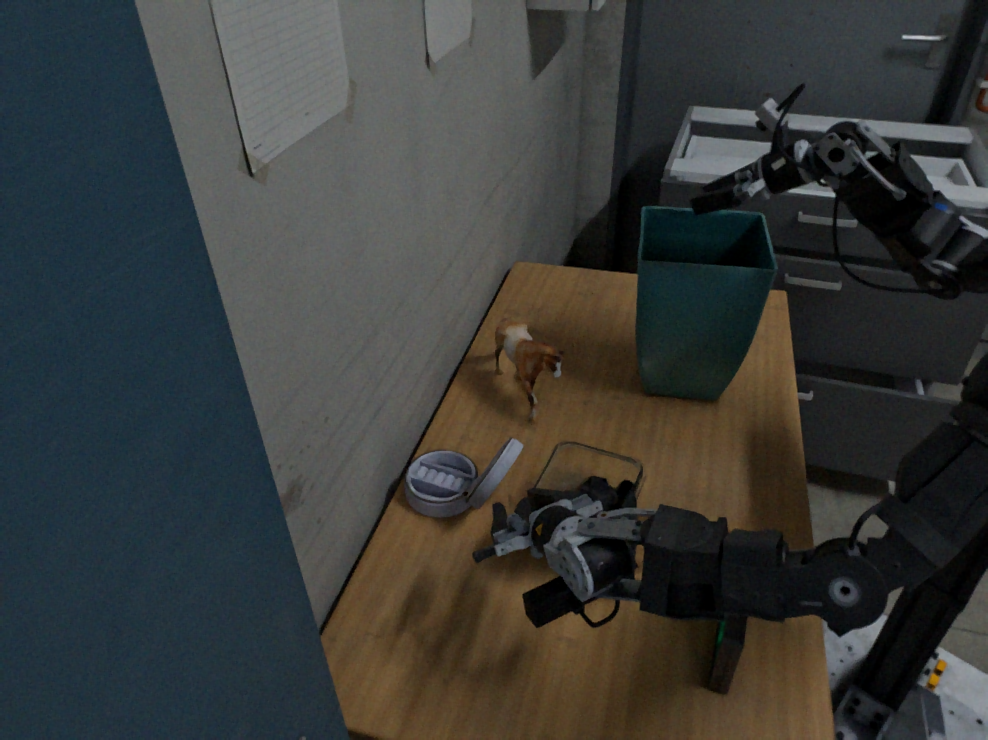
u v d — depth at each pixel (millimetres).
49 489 216
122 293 233
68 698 236
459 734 773
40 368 206
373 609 900
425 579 936
